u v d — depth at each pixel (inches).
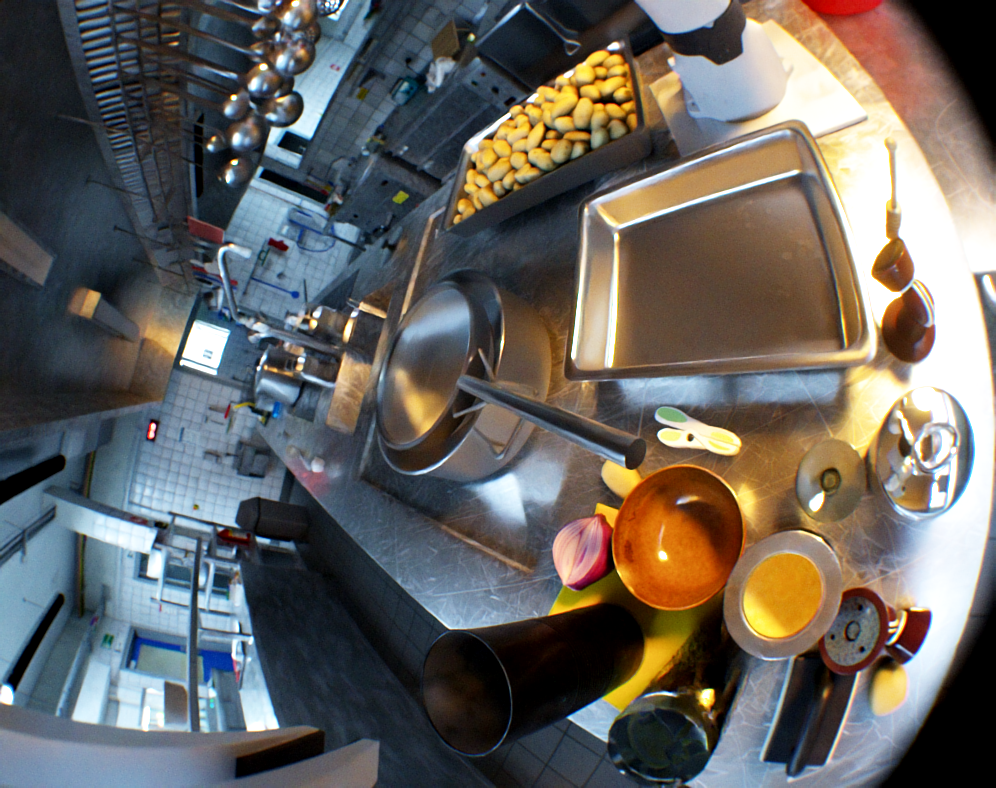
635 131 14.53
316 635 75.13
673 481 10.51
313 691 53.20
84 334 70.05
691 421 11.56
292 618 79.83
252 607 78.09
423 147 95.82
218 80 80.62
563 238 22.28
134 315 108.52
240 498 188.82
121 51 27.91
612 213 16.68
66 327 58.86
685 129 13.78
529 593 15.75
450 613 19.69
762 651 4.53
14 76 15.32
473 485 22.98
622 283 16.62
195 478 177.12
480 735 7.59
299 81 205.54
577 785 28.47
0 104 15.88
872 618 2.65
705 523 9.71
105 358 90.65
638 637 9.85
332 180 161.53
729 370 9.09
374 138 102.89
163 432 169.85
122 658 114.60
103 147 44.50
